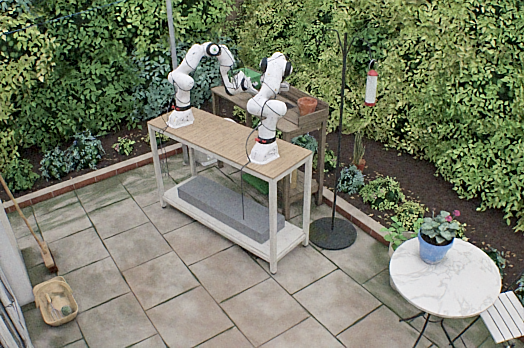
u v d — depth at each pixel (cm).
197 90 548.9
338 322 279.6
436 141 391.5
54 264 319.7
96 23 444.7
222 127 338.1
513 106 333.5
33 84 439.4
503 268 301.7
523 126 324.2
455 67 373.3
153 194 413.3
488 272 213.6
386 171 423.6
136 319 286.5
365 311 286.0
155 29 498.7
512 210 355.6
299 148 306.4
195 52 329.3
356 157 417.0
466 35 347.6
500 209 362.7
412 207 345.8
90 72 475.5
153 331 277.8
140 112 562.9
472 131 360.1
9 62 412.1
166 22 508.2
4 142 437.5
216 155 306.8
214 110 417.6
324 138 356.3
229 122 345.1
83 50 453.6
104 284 314.7
